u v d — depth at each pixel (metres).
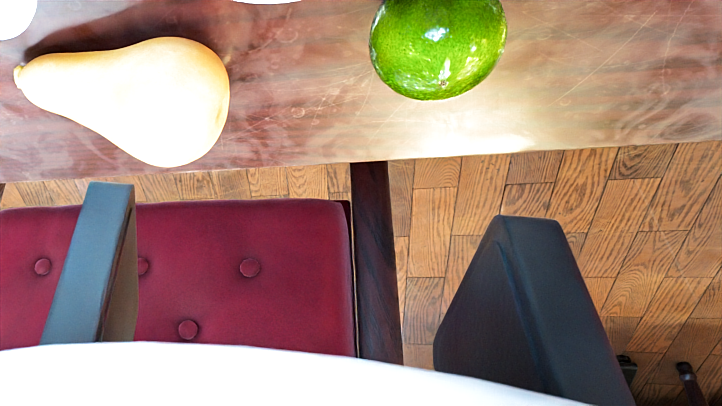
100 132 0.345
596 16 0.290
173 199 1.440
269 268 0.620
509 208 1.240
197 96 0.307
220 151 0.405
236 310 0.605
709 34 0.285
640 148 1.076
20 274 0.714
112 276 0.054
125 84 0.316
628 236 1.228
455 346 0.060
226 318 0.605
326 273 0.597
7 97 0.410
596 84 0.315
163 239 0.668
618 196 1.161
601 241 1.253
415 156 0.373
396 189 1.268
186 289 0.633
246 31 0.335
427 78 0.266
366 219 0.618
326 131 0.374
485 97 0.334
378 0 0.307
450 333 0.061
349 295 0.602
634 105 0.319
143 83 0.310
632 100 0.317
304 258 0.608
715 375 1.489
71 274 0.053
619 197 1.163
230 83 0.363
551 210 1.221
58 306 0.051
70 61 0.348
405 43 0.266
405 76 0.272
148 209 0.697
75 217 0.720
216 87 0.313
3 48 0.380
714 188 1.104
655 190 1.134
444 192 1.246
